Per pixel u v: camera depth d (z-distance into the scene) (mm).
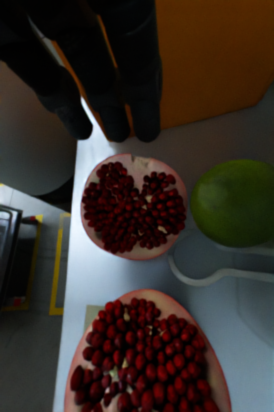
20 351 1017
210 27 127
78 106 75
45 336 1009
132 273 164
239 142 183
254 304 133
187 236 163
